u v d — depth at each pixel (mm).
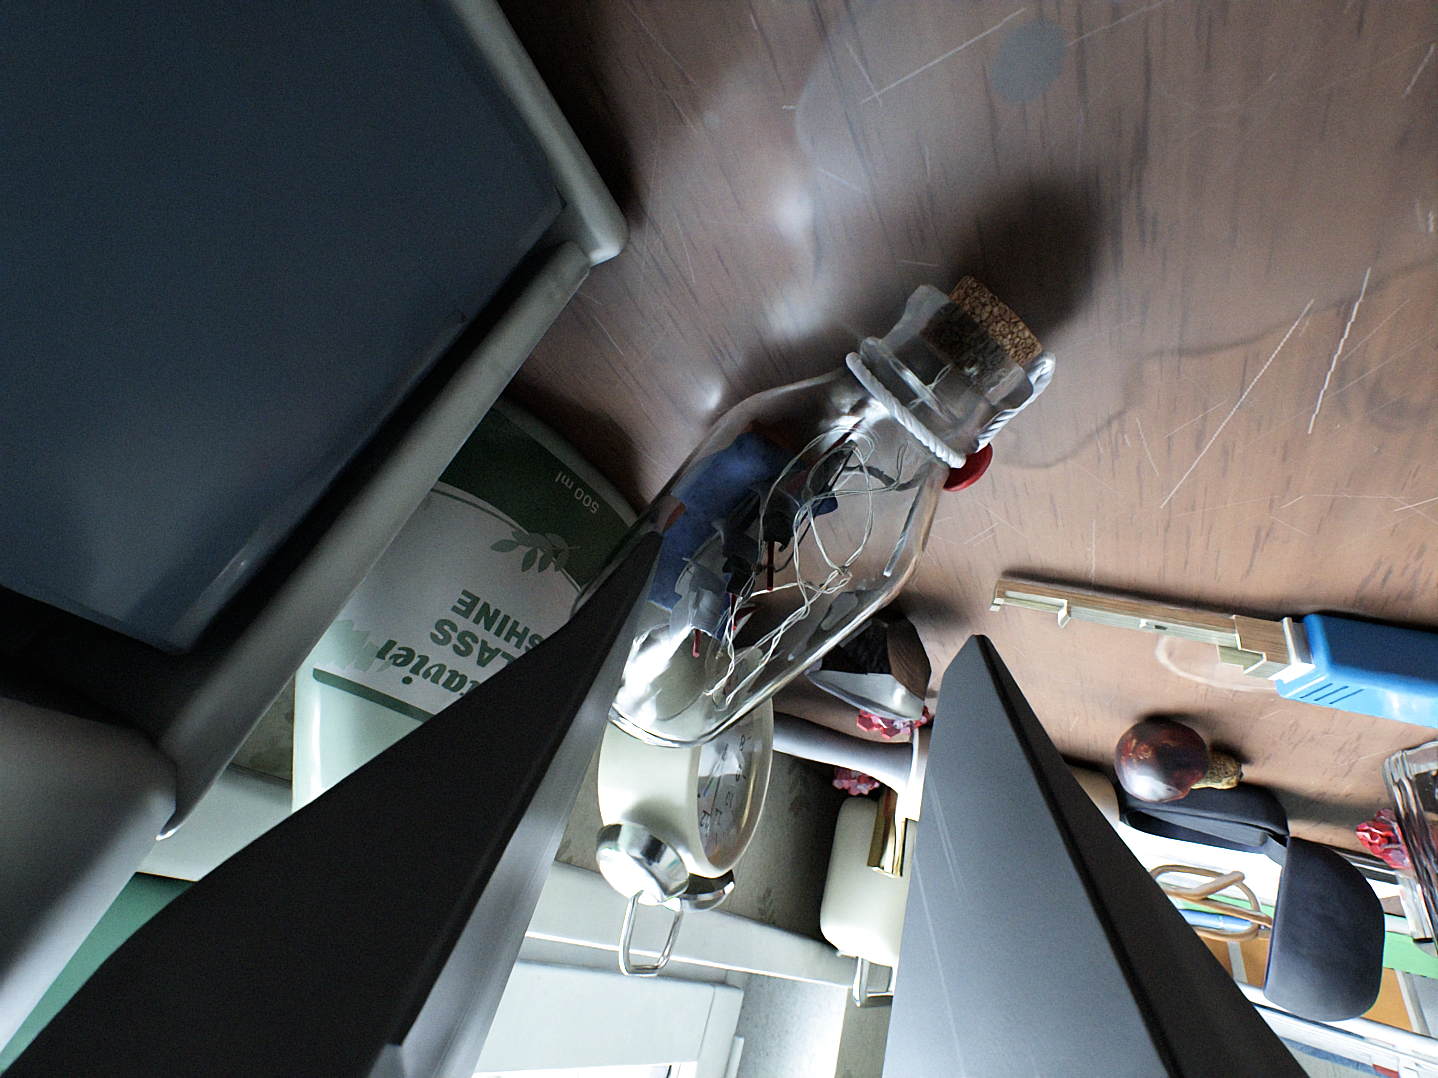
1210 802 261
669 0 88
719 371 149
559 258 110
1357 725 196
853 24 84
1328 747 214
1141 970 56
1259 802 253
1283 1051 54
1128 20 75
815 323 128
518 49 92
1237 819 254
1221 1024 54
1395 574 137
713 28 89
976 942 77
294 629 71
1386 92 73
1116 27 76
